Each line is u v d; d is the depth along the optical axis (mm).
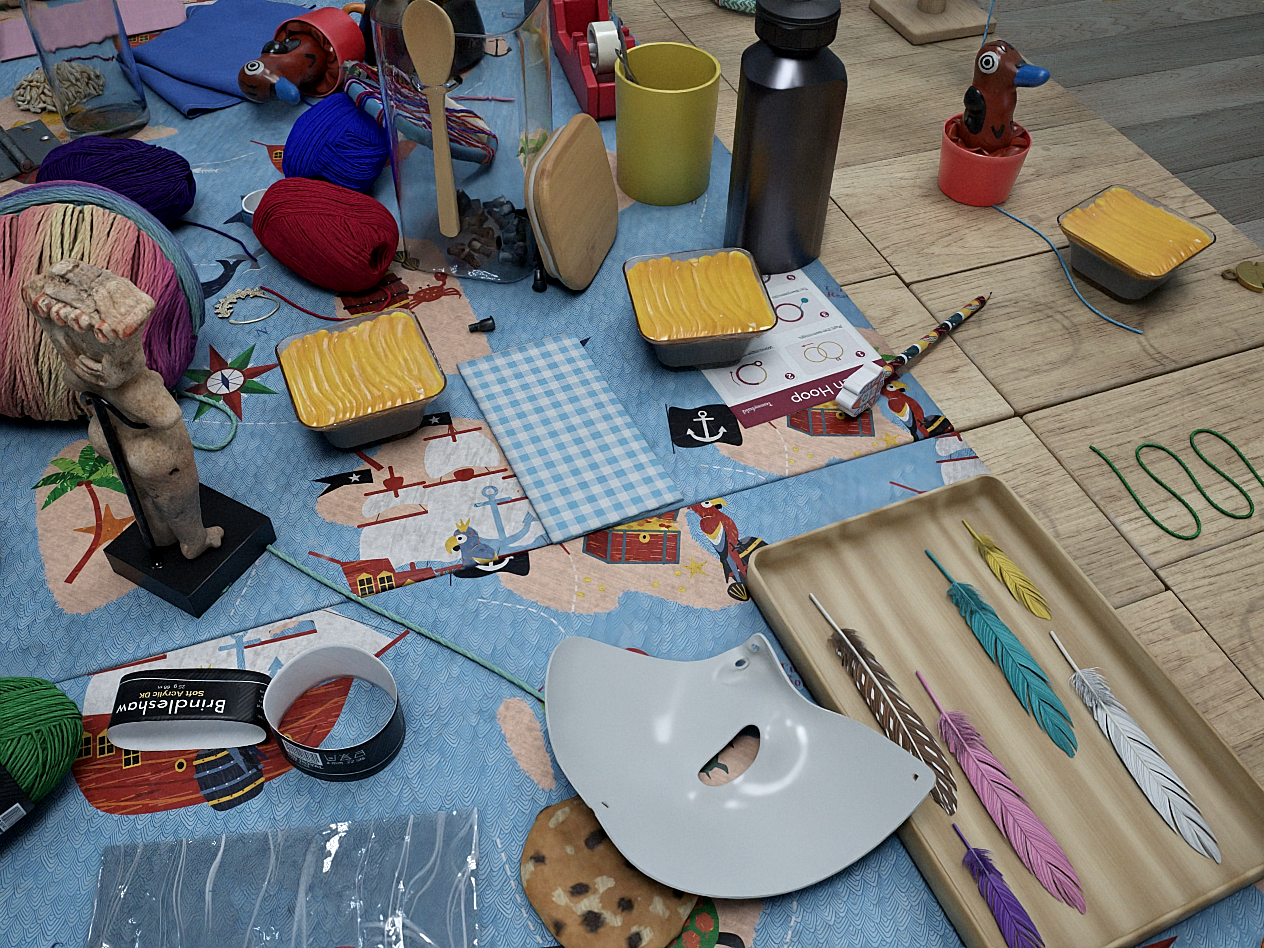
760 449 719
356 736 575
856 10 1156
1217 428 744
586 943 494
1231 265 870
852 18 1143
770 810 548
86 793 549
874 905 520
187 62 1028
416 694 592
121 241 654
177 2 1136
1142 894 520
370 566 649
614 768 551
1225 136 2465
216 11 1087
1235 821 546
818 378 766
